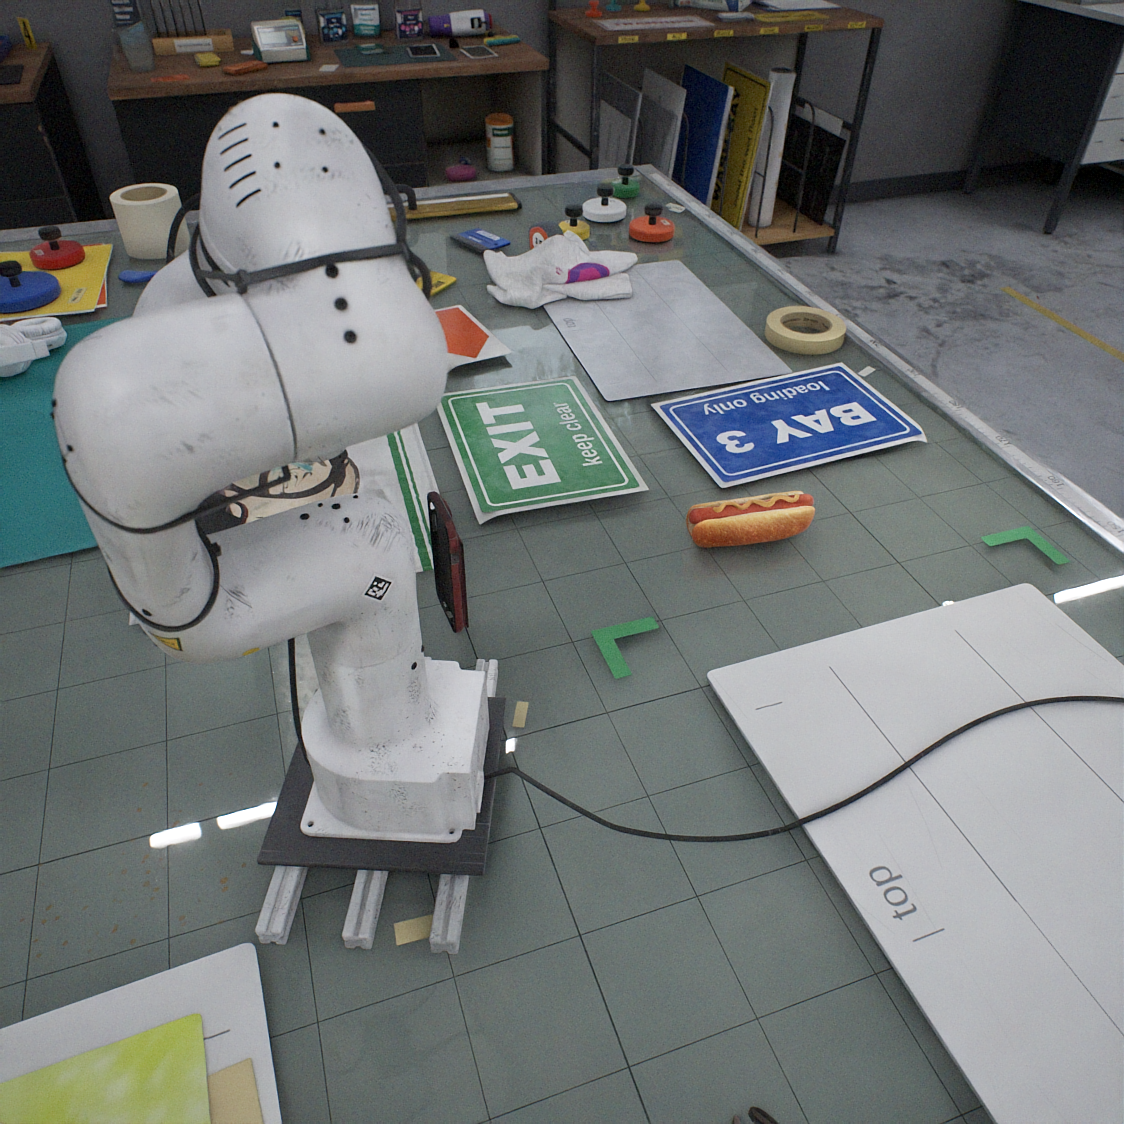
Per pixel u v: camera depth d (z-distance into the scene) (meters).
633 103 3.440
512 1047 0.632
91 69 3.188
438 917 0.671
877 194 4.572
